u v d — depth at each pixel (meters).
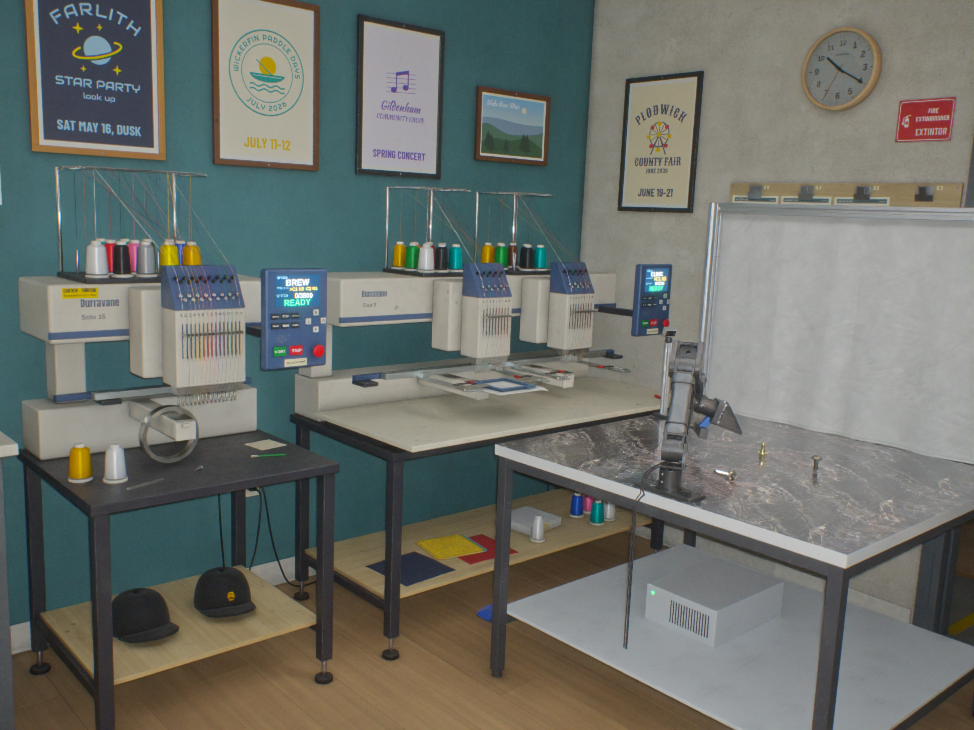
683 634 2.893
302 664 3.081
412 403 3.565
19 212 2.890
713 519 2.331
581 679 3.055
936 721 2.889
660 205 4.189
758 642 2.866
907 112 3.336
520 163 4.217
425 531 3.804
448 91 3.908
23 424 2.865
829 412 3.263
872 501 2.482
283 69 3.390
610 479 2.589
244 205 3.379
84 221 3.021
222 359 2.713
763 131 3.777
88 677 2.581
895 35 3.348
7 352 2.929
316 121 3.502
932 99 3.267
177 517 3.393
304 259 3.576
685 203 4.085
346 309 3.218
